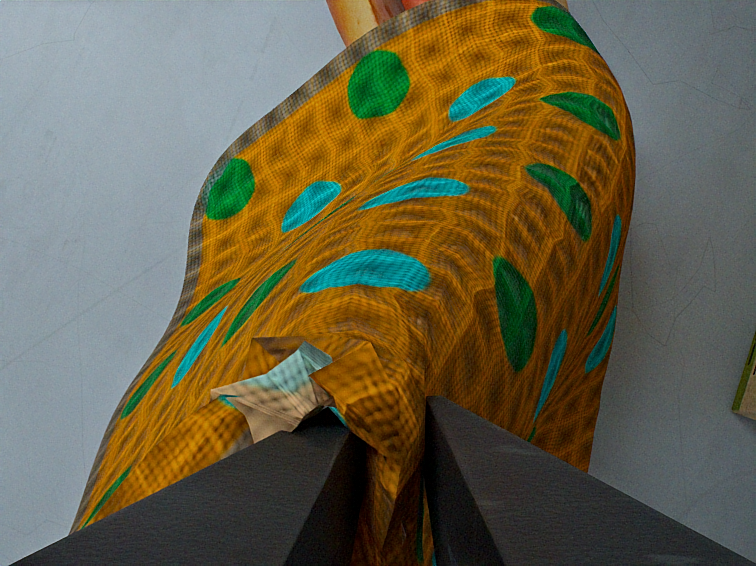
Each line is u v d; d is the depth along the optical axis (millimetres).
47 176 336
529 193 209
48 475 332
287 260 198
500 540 102
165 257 336
